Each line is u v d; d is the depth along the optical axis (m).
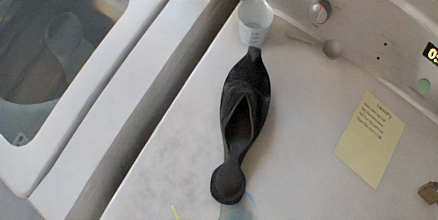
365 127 0.606
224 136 0.572
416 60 0.571
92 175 0.576
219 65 0.650
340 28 0.630
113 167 0.634
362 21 0.596
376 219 0.546
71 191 0.563
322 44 0.650
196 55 0.769
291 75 0.644
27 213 1.439
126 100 0.624
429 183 0.525
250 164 0.583
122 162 0.662
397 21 0.555
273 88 0.634
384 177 0.573
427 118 0.614
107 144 0.594
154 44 0.667
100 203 0.647
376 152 0.589
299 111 0.618
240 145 0.578
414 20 0.533
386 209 0.552
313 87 0.635
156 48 0.664
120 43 0.662
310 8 0.617
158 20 0.687
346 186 0.568
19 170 0.569
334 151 0.590
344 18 0.614
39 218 1.434
